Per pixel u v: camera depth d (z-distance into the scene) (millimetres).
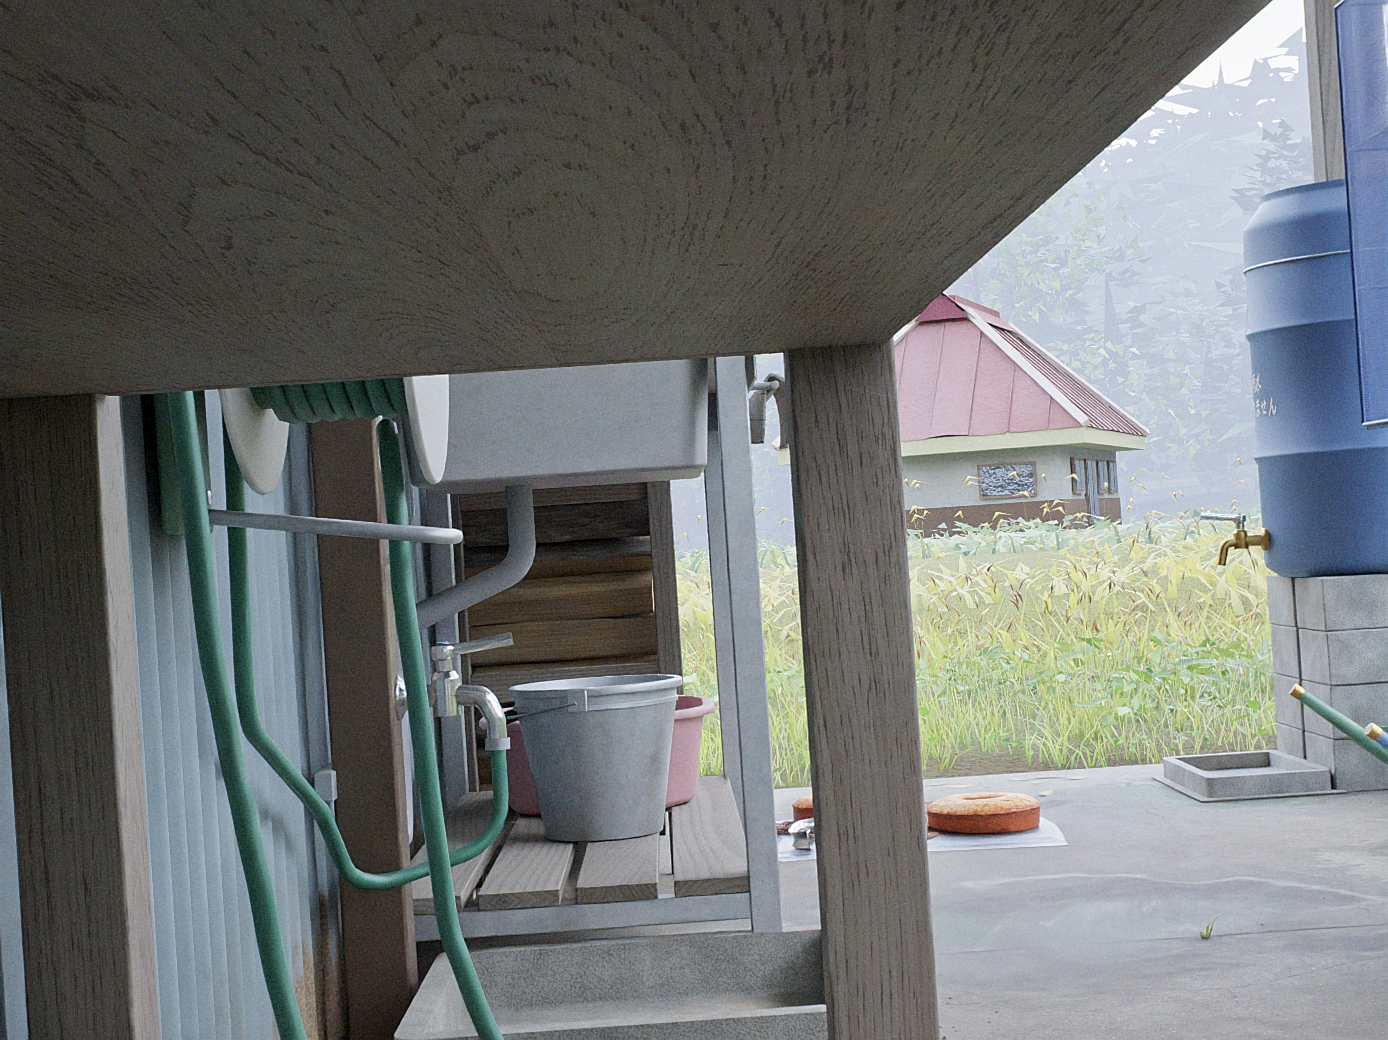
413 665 1824
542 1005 2586
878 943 1296
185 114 518
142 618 1762
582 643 3854
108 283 809
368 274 832
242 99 506
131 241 711
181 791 1834
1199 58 530
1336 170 4848
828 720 1296
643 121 563
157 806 1763
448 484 2635
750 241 809
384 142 569
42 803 1289
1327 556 4329
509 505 2857
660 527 3805
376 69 483
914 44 494
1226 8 479
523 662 3851
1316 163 4910
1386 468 4271
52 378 1178
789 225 773
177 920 1822
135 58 459
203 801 1950
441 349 1157
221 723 1533
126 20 427
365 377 1304
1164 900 3248
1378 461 4275
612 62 492
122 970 1289
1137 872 3513
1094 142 641
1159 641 10287
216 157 575
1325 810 4069
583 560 3853
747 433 2598
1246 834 3838
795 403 1298
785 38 479
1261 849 3663
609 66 496
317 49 461
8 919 1374
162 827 1766
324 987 2525
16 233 679
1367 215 3583
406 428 2640
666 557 3805
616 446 2630
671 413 2629
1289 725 4588
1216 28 498
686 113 557
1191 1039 2395
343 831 2453
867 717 1297
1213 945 2895
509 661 3848
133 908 1304
